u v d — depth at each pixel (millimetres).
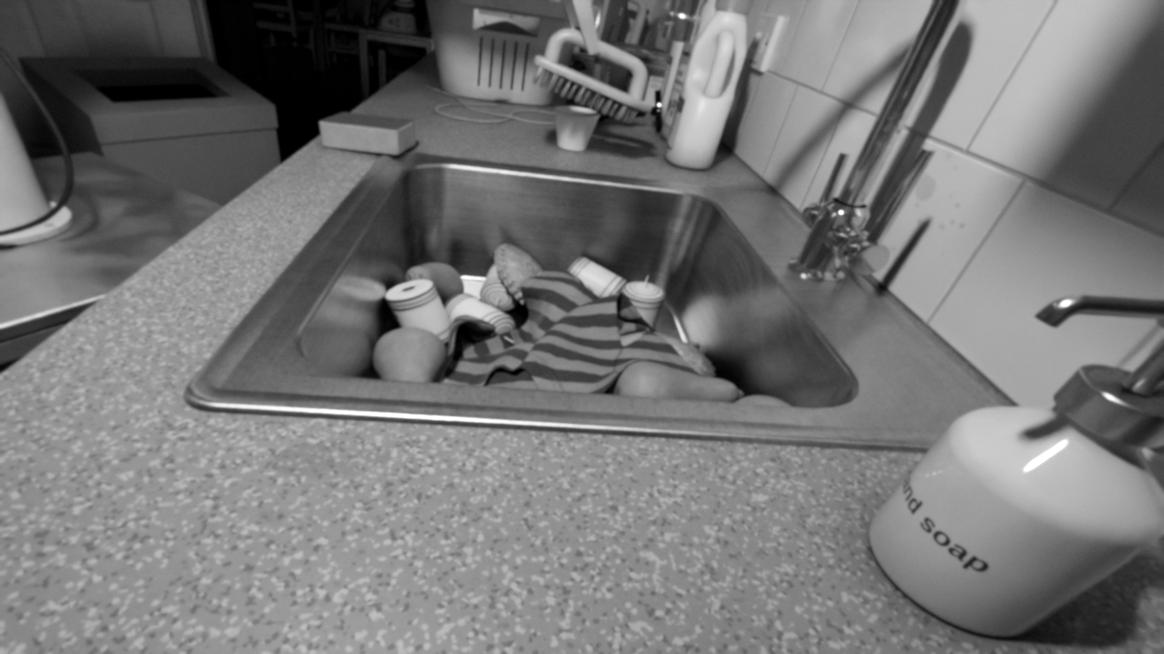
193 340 353
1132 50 360
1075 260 383
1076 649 251
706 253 733
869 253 488
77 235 613
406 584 235
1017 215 430
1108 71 374
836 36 707
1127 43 364
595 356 569
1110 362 354
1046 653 248
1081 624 263
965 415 252
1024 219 424
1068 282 386
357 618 221
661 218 775
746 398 461
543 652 219
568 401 347
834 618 248
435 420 317
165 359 334
